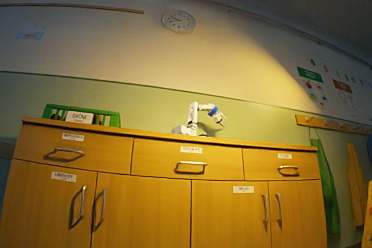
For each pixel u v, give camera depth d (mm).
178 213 796
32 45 1453
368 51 2992
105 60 1552
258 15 2305
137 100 1472
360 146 1892
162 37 1794
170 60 1698
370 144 1824
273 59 2053
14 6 1590
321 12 2477
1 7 1550
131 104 1447
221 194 870
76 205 713
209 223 805
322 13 2489
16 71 1325
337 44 2761
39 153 753
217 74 1754
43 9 1647
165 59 1690
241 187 903
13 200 645
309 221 903
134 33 1742
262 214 870
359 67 2693
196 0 2118
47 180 720
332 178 1527
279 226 861
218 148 960
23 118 776
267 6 2538
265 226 848
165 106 1504
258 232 829
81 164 784
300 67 2131
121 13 1823
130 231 723
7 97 1227
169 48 1754
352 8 2280
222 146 969
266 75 1911
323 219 925
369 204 927
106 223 714
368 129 2036
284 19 2544
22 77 1320
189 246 747
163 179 842
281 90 1879
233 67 1840
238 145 988
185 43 1826
